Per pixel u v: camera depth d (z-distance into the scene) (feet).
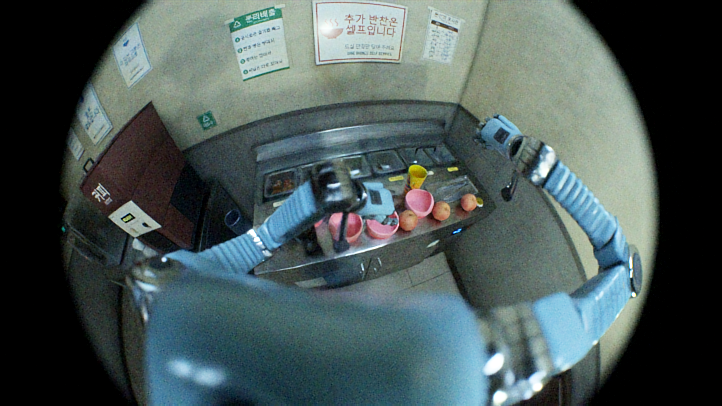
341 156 3.068
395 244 2.297
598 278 0.260
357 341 0.173
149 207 1.161
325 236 2.235
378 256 2.591
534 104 1.438
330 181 0.796
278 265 2.000
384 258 2.800
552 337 0.214
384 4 1.252
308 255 2.091
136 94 0.792
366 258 2.450
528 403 0.993
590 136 0.740
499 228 2.831
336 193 0.783
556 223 1.570
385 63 2.113
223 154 2.535
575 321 0.195
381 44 1.809
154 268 0.321
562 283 1.405
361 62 2.038
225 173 2.872
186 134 1.882
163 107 1.297
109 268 1.276
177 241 1.683
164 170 1.465
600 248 0.321
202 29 0.800
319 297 0.268
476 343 0.191
